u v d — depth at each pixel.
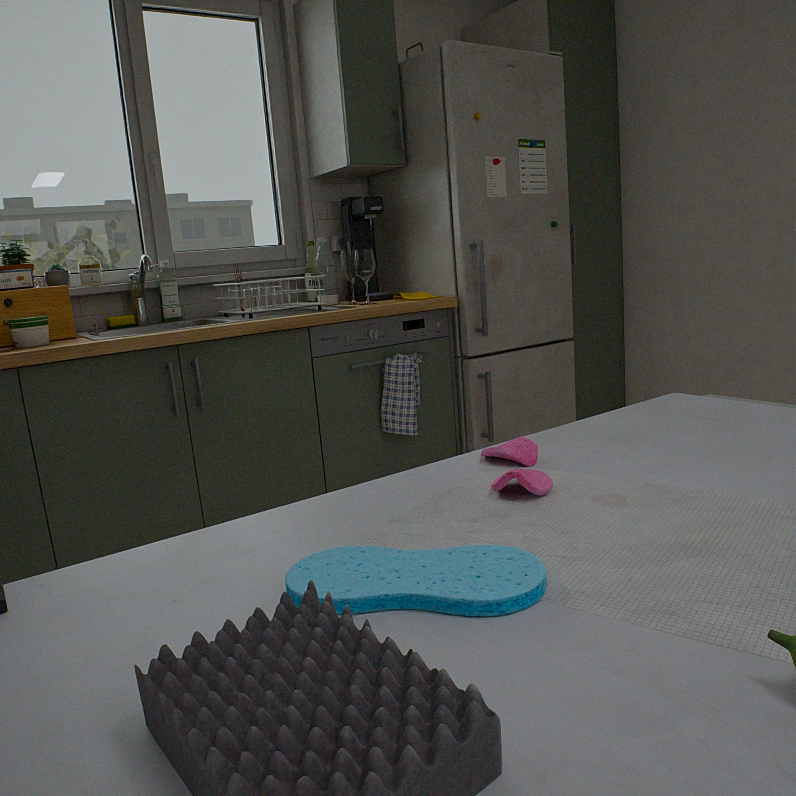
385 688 0.352
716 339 2.818
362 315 2.356
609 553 0.592
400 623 0.508
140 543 2.064
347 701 0.352
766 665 0.415
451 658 0.457
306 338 2.291
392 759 0.320
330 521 0.725
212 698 0.357
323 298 2.672
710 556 0.569
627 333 3.200
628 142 2.996
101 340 1.932
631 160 3.002
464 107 2.441
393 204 2.840
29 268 2.248
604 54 2.912
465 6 3.165
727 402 1.093
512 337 2.713
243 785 0.296
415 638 0.485
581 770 0.345
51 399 1.874
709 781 0.329
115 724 0.412
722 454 0.834
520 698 0.409
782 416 0.981
